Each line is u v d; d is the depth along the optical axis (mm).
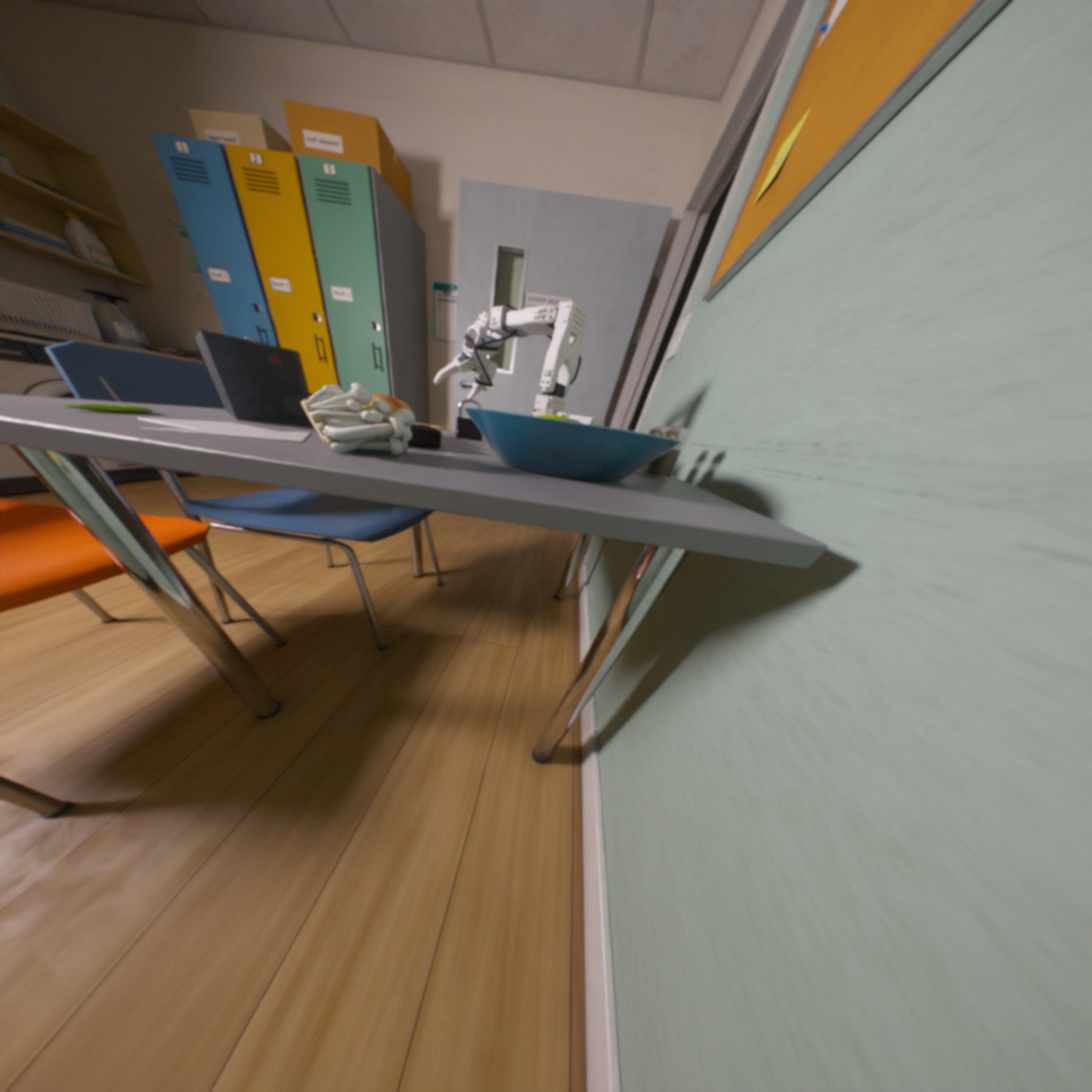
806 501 253
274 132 1204
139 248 1686
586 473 278
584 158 1336
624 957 325
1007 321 158
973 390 164
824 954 160
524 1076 310
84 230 1559
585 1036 335
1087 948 96
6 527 480
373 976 351
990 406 155
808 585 230
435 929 390
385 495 195
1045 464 132
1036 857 109
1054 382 136
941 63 235
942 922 126
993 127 190
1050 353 140
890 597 175
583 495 224
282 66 1267
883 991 136
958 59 227
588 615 992
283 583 1032
